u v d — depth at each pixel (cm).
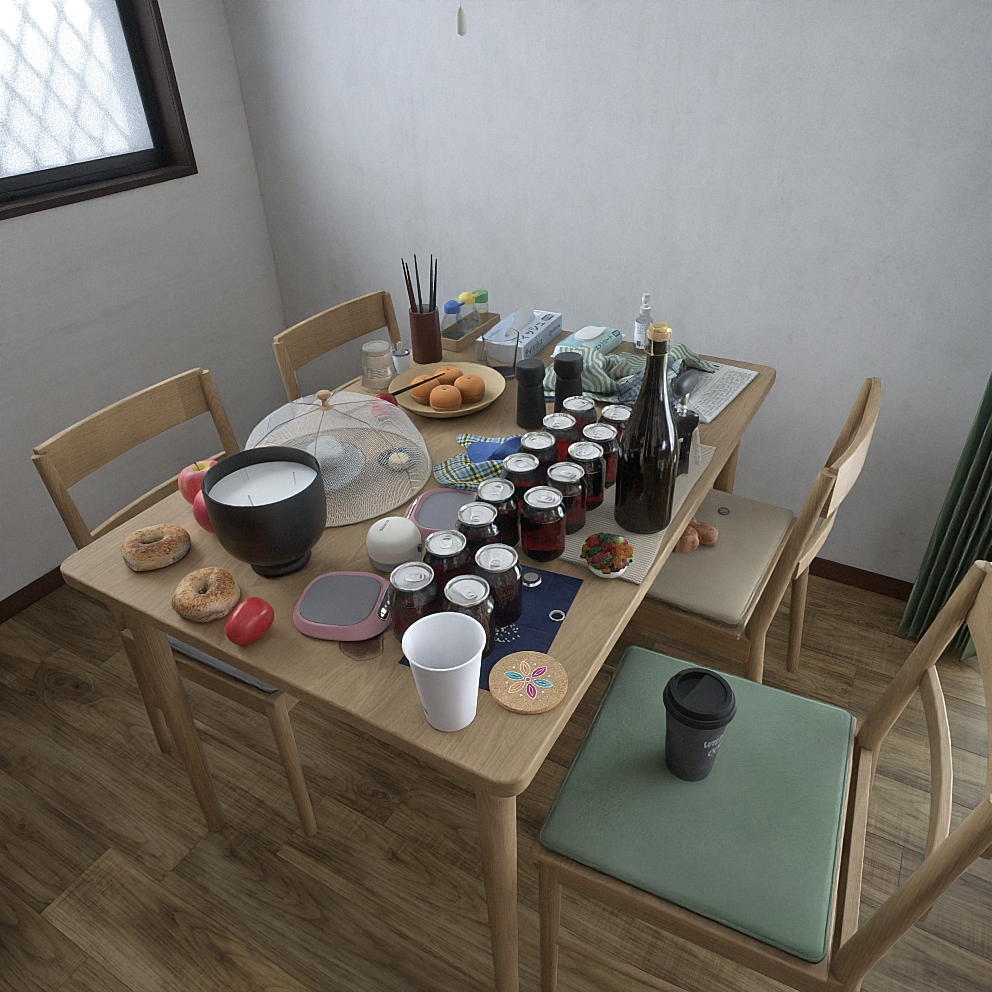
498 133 194.9
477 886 141.0
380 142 214.0
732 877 96.3
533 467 112.9
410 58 196.8
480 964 129.6
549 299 211.7
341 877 143.3
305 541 104.0
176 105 211.9
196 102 217.8
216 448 257.8
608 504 121.3
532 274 210.4
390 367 158.1
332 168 226.9
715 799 105.1
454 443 140.0
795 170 164.7
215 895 141.2
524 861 144.7
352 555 112.6
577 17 171.5
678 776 107.9
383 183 220.4
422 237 222.9
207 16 213.9
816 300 175.9
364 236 233.6
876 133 153.9
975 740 164.3
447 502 119.7
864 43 147.6
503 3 178.2
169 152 222.3
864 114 153.3
